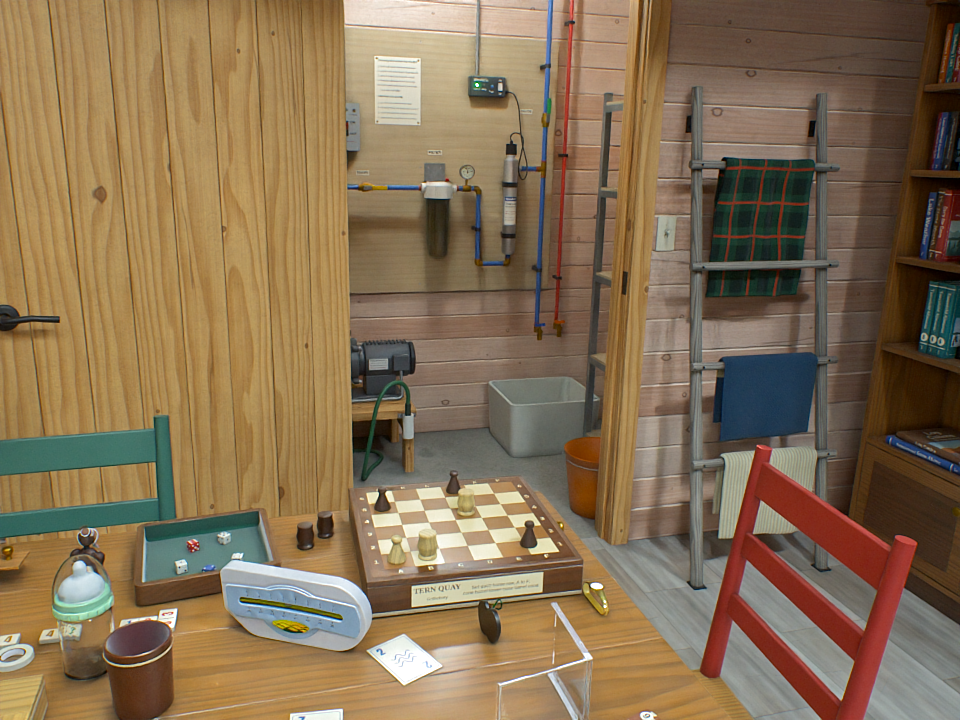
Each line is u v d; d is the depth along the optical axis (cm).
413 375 391.4
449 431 403.5
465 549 120.1
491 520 129.8
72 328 198.0
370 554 117.9
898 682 216.3
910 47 270.9
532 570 116.6
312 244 222.8
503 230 373.0
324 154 218.3
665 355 275.9
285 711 93.4
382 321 379.9
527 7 360.4
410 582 112.0
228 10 197.8
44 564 124.8
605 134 331.2
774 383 260.4
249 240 214.0
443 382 396.8
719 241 255.9
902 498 260.7
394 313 380.5
